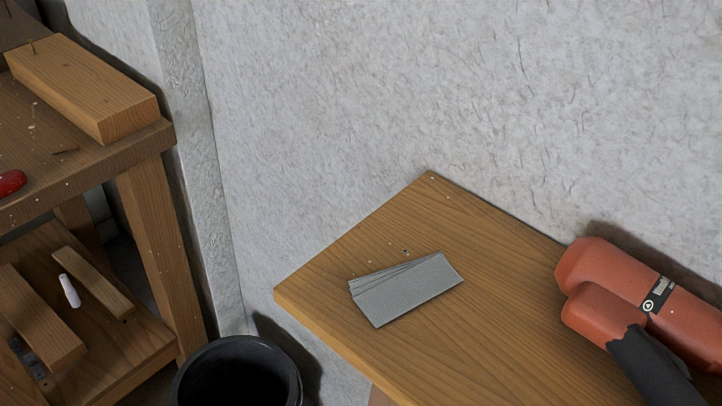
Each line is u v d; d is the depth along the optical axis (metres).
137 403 1.324
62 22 1.221
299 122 0.809
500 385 0.477
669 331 0.473
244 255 1.183
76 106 0.833
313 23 0.686
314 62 0.721
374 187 0.767
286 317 1.196
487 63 0.548
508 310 0.531
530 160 0.571
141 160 0.875
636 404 0.468
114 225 1.662
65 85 0.871
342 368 1.132
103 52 0.971
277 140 0.873
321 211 0.889
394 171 0.722
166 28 0.832
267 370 1.240
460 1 0.534
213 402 1.270
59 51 0.940
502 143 0.584
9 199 0.757
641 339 0.461
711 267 0.497
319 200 0.877
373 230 0.599
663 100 0.454
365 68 0.664
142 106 0.854
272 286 1.164
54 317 1.184
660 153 0.477
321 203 0.878
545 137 0.545
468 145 0.616
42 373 1.129
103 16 0.901
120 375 1.134
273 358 1.199
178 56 0.871
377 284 0.542
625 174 0.508
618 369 0.491
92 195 1.571
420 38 0.588
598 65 0.475
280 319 1.224
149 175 0.933
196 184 1.030
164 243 1.034
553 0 0.474
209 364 1.204
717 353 0.457
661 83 0.448
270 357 1.205
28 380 0.952
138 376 1.188
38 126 0.870
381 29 0.618
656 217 0.508
